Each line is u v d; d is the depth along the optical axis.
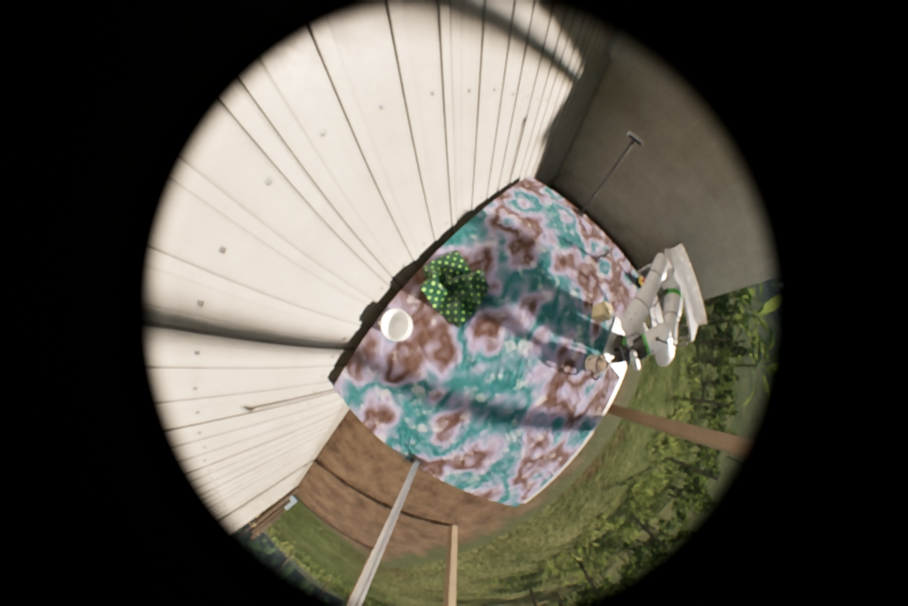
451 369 0.647
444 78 0.113
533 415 0.598
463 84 0.149
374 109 0.123
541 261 0.753
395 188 0.381
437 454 0.554
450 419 0.599
